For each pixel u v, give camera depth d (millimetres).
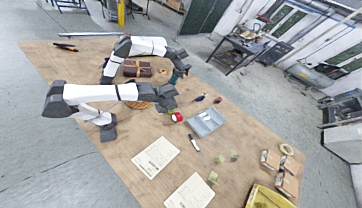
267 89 3245
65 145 1207
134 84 414
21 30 2092
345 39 3381
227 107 1084
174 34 3953
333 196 1679
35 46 920
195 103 1002
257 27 4473
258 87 3175
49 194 968
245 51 2522
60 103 304
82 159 1172
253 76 3538
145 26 3715
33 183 983
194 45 3819
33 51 883
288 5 3757
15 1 2622
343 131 2220
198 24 3551
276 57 3952
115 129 684
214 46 4270
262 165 797
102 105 757
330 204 1589
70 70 865
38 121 1276
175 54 715
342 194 1742
